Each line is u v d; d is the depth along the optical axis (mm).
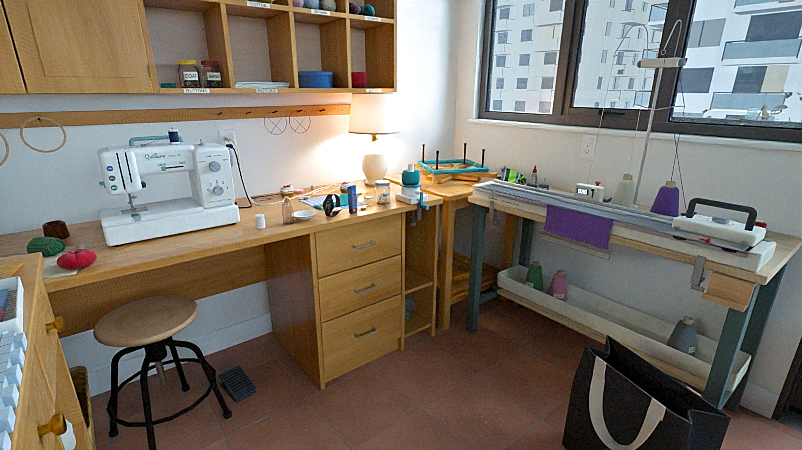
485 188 1847
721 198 1588
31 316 692
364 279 1732
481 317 2295
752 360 1542
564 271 2200
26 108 1368
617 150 1860
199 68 1644
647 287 1874
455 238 2826
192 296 1817
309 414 1611
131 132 1565
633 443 1161
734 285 1166
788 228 1451
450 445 1472
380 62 2001
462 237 2769
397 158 2399
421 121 2440
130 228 1290
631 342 1698
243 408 1640
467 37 2403
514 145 2293
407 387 1757
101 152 1235
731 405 1625
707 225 1220
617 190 1598
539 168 2196
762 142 1445
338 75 1854
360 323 1783
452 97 2545
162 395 1709
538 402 1675
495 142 2393
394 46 1899
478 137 2487
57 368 1027
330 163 2132
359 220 1612
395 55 1915
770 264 1193
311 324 1677
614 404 1225
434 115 2491
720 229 1195
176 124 1652
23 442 513
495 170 2434
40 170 1430
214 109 1708
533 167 2224
